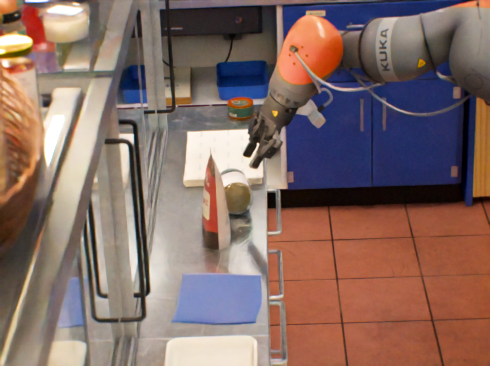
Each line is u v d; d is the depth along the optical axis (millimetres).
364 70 2847
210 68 5416
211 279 2794
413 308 4504
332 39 2869
